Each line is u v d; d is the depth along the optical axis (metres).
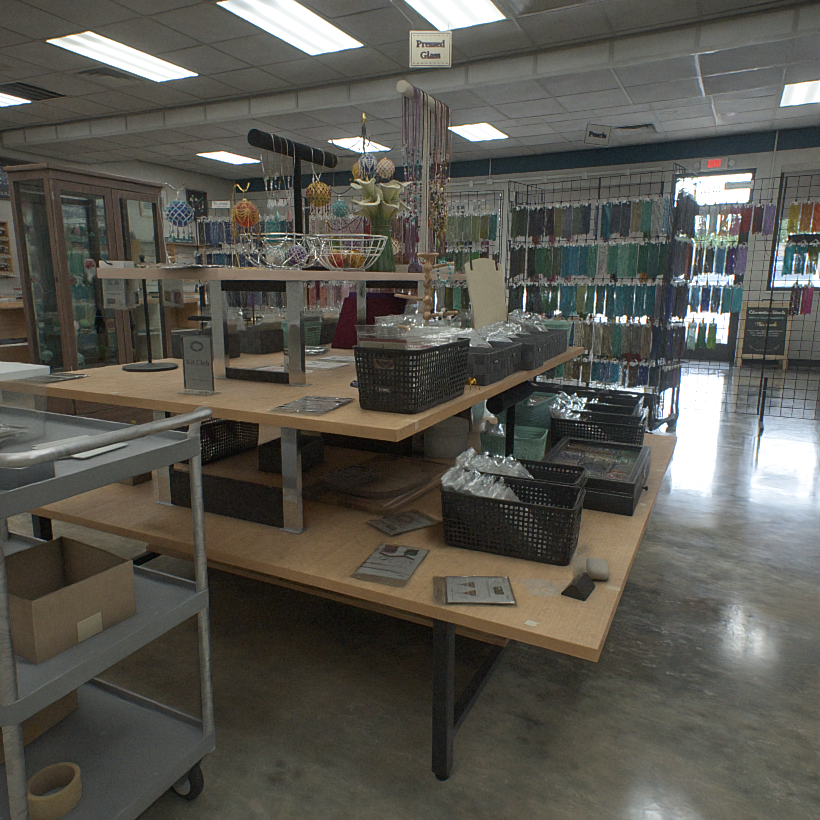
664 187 9.136
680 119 7.770
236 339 2.446
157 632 1.268
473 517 1.584
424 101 2.501
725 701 1.829
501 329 2.524
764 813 1.460
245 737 1.671
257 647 2.067
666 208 4.652
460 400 1.620
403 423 1.360
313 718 1.739
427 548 1.618
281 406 1.505
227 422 2.393
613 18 4.785
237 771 1.559
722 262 5.114
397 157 10.104
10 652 1.012
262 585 2.478
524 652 2.045
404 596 1.375
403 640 2.106
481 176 10.301
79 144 8.394
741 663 2.007
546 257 5.258
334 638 2.117
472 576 1.453
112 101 7.096
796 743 1.675
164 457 1.240
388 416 1.428
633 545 1.647
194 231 11.791
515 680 1.904
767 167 8.557
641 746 1.649
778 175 8.517
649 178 9.207
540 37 5.137
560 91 5.850
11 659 1.015
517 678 1.913
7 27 5.102
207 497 1.852
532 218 5.262
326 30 5.019
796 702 1.833
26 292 3.985
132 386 1.807
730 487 3.680
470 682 1.715
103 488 2.076
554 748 1.637
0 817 1.260
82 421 1.489
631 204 4.800
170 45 5.377
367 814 1.437
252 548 1.616
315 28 4.982
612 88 5.777
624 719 1.746
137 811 1.271
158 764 1.381
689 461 4.195
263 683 1.887
